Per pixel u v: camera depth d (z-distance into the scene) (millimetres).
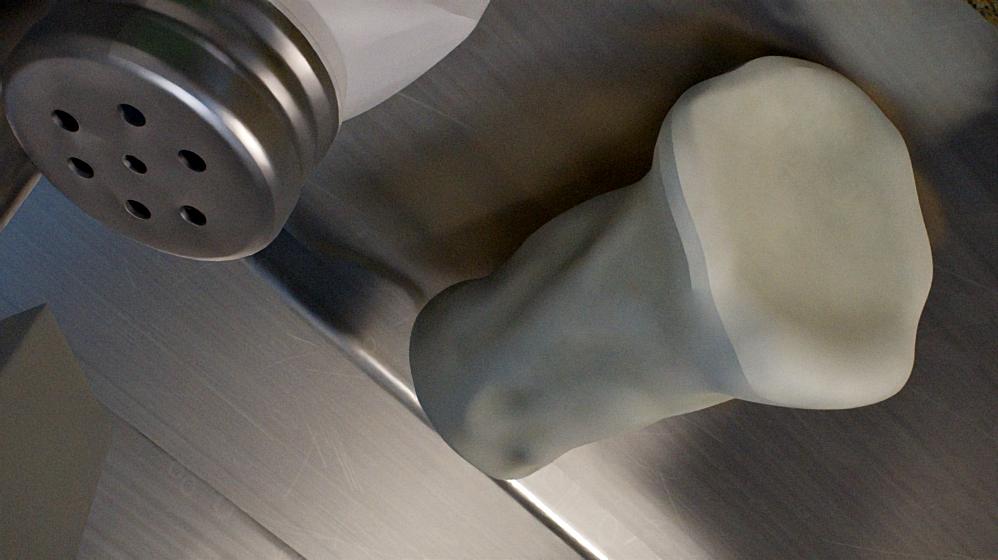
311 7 206
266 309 391
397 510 451
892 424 356
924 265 277
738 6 277
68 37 192
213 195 204
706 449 393
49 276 420
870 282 272
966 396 338
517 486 418
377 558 483
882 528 391
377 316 399
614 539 435
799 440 374
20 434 94
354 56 212
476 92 321
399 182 353
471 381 323
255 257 380
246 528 496
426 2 214
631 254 272
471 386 324
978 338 322
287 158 200
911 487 372
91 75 193
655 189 260
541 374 305
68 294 424
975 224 297
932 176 292
